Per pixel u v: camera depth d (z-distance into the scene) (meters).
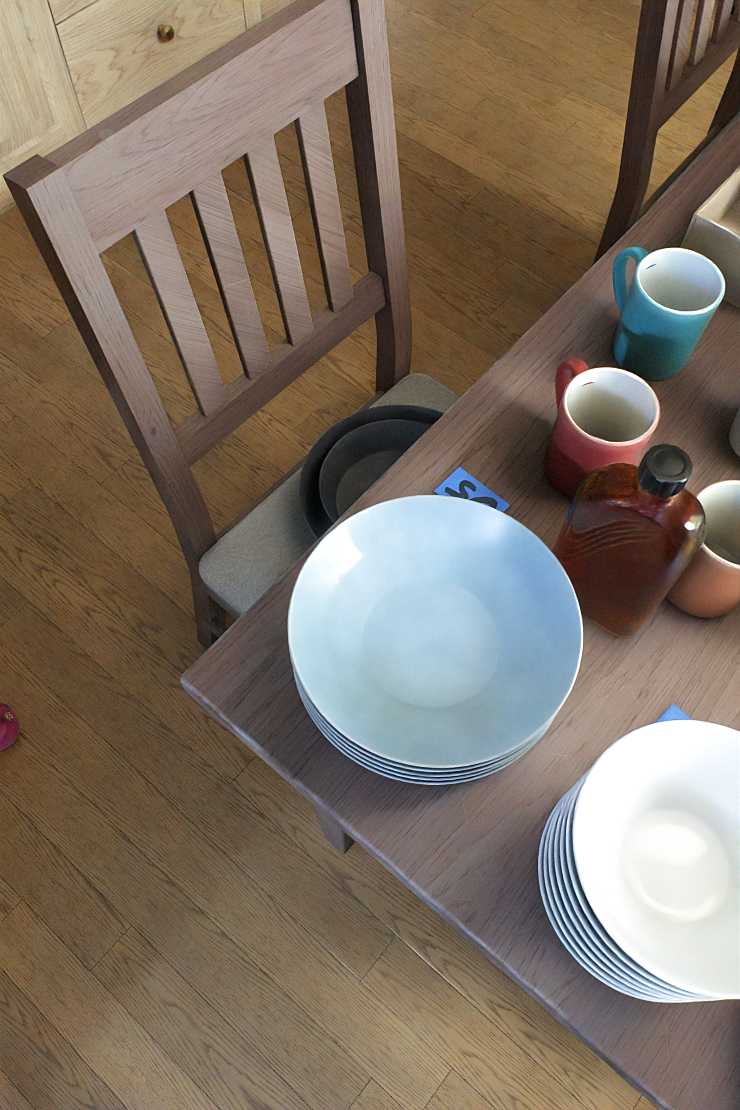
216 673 0.727
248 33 0.784
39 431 1.749
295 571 0.770
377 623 0.686
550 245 1.993
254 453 1.729
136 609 1.574
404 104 2.214
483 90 2.242
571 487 0.787
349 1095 1.235
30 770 1.440
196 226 2.013
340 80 0.871
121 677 1.515
